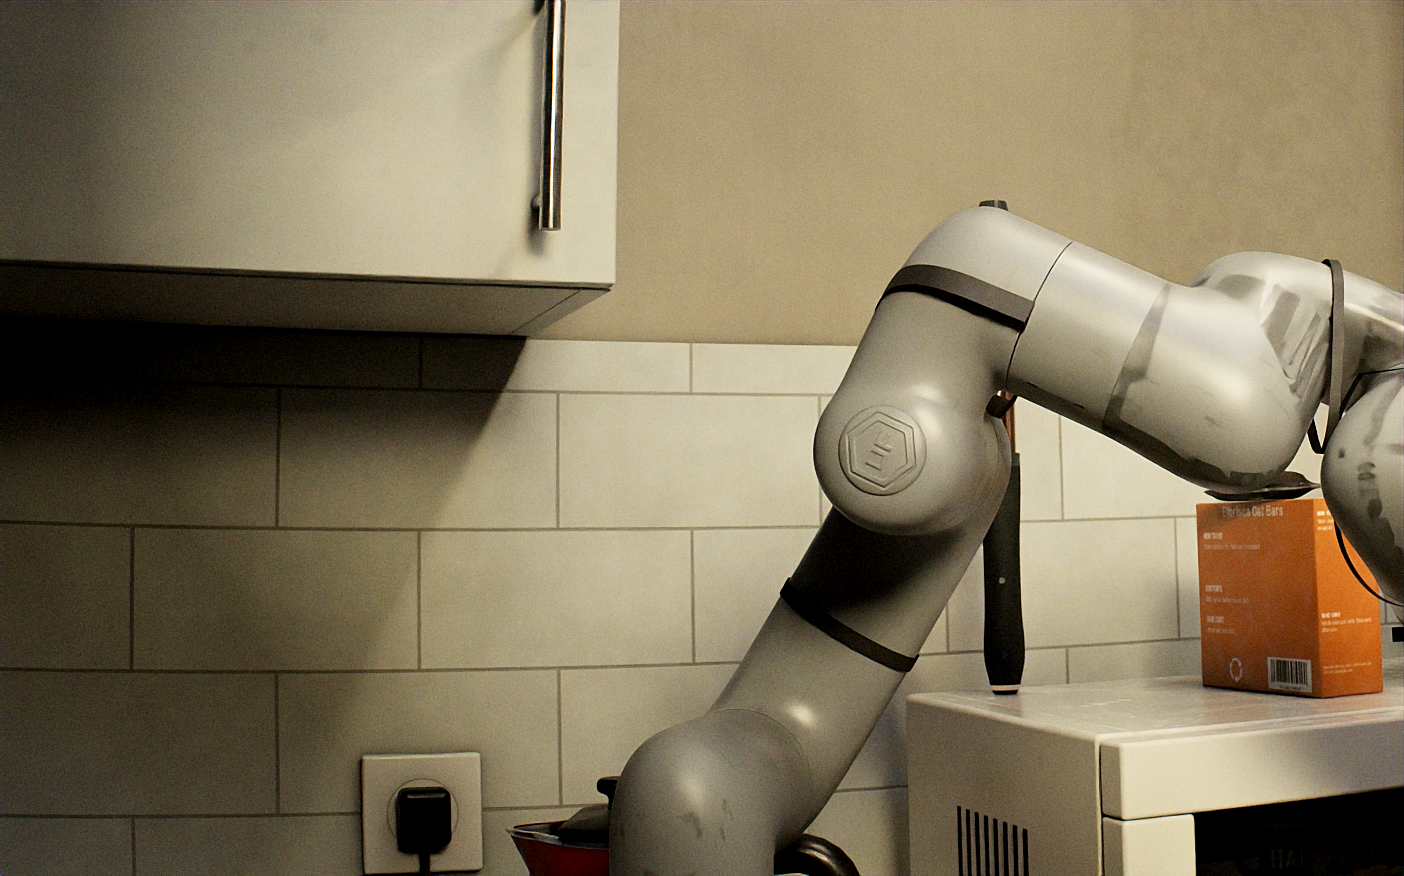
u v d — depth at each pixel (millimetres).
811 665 1004
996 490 986
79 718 1216
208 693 1256
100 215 1001
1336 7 1764
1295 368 895
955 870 1259
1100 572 1550
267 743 1265
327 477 1322
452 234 1080
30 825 1186
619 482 1408
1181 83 1681
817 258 1514
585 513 1393
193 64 1038
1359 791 1105
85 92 1010
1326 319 923
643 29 1493
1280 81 1723
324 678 1291
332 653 1297
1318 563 1254
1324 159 1725
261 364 1319
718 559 1426
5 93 992
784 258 1503
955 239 916
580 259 1108
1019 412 1550
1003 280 904
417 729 1310
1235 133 1693
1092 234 1616
